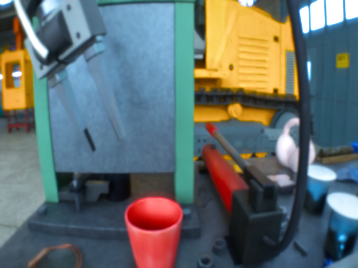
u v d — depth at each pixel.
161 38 0.456
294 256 0.348
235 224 0.391
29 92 6.111
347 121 3.450
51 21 0.195
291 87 3.410
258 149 2.984
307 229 0.417
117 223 0.432
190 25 0.453
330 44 3.836
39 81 0.437
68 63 0.240
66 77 0.263
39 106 0.446
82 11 0.204
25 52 5.749
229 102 2.907
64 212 0.450
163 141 0.491
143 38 0.452
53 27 0.194
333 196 0.355
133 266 0.351
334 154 0.813
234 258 0.359
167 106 0.480
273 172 0.756
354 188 0.558
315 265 0.314
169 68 0.467
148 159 0.494
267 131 2.962
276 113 3.112
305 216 0.467
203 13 3.517
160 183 0.634
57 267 0.319
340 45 3.521
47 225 0.399
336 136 3.800
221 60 3.241
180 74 0.468
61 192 0.479
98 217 0.447
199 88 3.100
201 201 0.582
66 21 0.207
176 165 0.498
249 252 0.336
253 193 0.341
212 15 3.136
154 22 0.449
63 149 0.471
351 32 3.159
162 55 0.462
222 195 0.507
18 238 0.366
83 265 0.337
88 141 0.283
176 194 0.509
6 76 5.762
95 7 0.236
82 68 0.448
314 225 0.426
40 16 0.198
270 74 3.345
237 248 0.373
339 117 3.697
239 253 0.361
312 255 0.339
